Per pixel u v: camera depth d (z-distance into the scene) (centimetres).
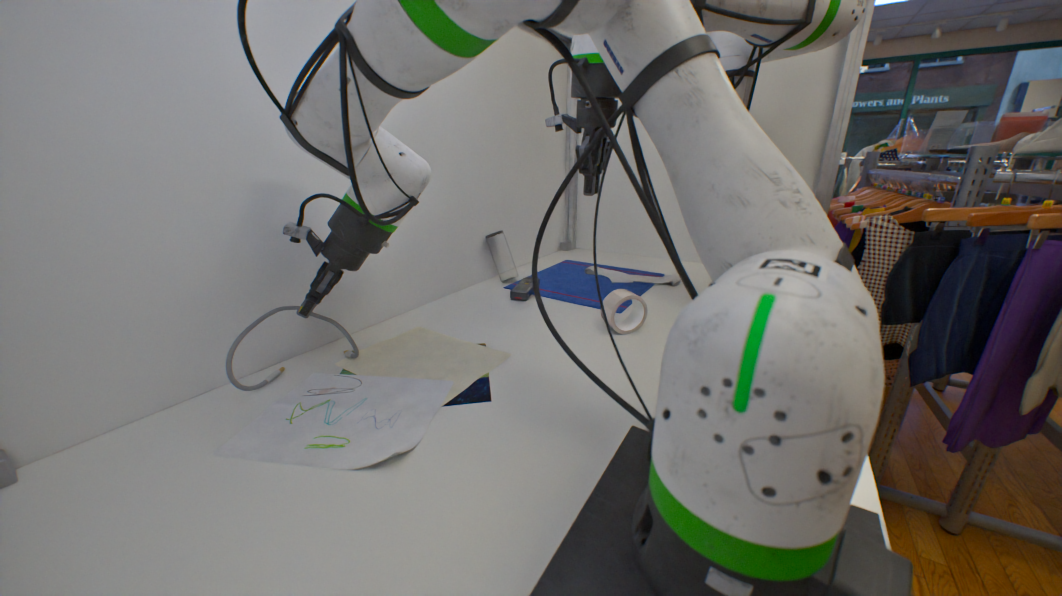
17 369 48.3
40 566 37.2
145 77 53.7
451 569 36.9
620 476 41.8
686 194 40.9
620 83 43.7
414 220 98.3
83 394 53.7
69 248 50.4
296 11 68.2
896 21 425.2
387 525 41.5
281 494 45.5
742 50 82.8
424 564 37.4
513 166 129.7
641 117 43.4
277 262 72.5
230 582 35.9
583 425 56.9
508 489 46.0
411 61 38.7
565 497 44.7
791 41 66.9
